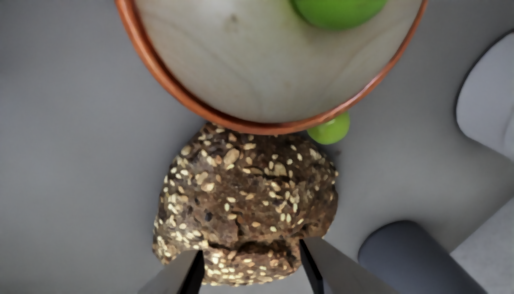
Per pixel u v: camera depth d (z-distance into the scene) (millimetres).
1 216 146
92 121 131
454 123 178
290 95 58
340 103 72
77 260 171
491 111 147
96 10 110
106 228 163
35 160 135
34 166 136
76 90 123
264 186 132
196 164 128
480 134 161
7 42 109
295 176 142
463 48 152
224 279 149
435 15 139
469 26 146
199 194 130
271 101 59
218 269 143
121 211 160
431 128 176
